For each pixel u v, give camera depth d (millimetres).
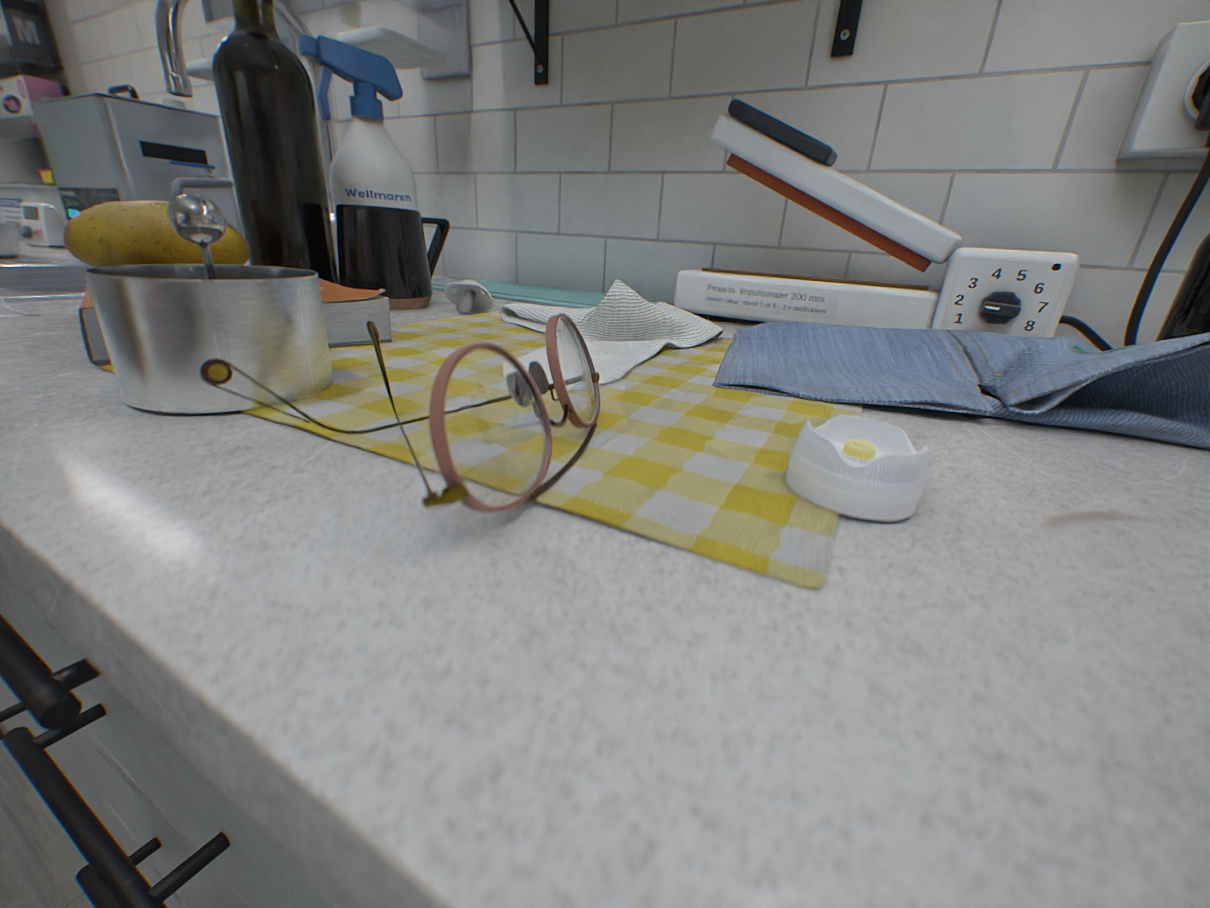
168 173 842
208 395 207
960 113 476
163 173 837
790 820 75
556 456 189
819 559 138
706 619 114
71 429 191
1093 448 238
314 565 124
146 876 530
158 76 1076
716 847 71
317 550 130
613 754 83
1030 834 75
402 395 244
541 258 746
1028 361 280
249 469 169
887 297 465
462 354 136
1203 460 231
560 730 87
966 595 128
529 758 82
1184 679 106
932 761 85
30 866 833
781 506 164
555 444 200
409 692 92
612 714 90
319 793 75
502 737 85
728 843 72
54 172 900
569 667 99
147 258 387
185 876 274
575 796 77
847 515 163
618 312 367
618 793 77
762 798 78
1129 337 402
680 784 79
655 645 106
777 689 97
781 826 74
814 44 514
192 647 99
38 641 422
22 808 912
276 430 201
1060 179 456
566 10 624
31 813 905
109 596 110
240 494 154
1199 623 123
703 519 154
